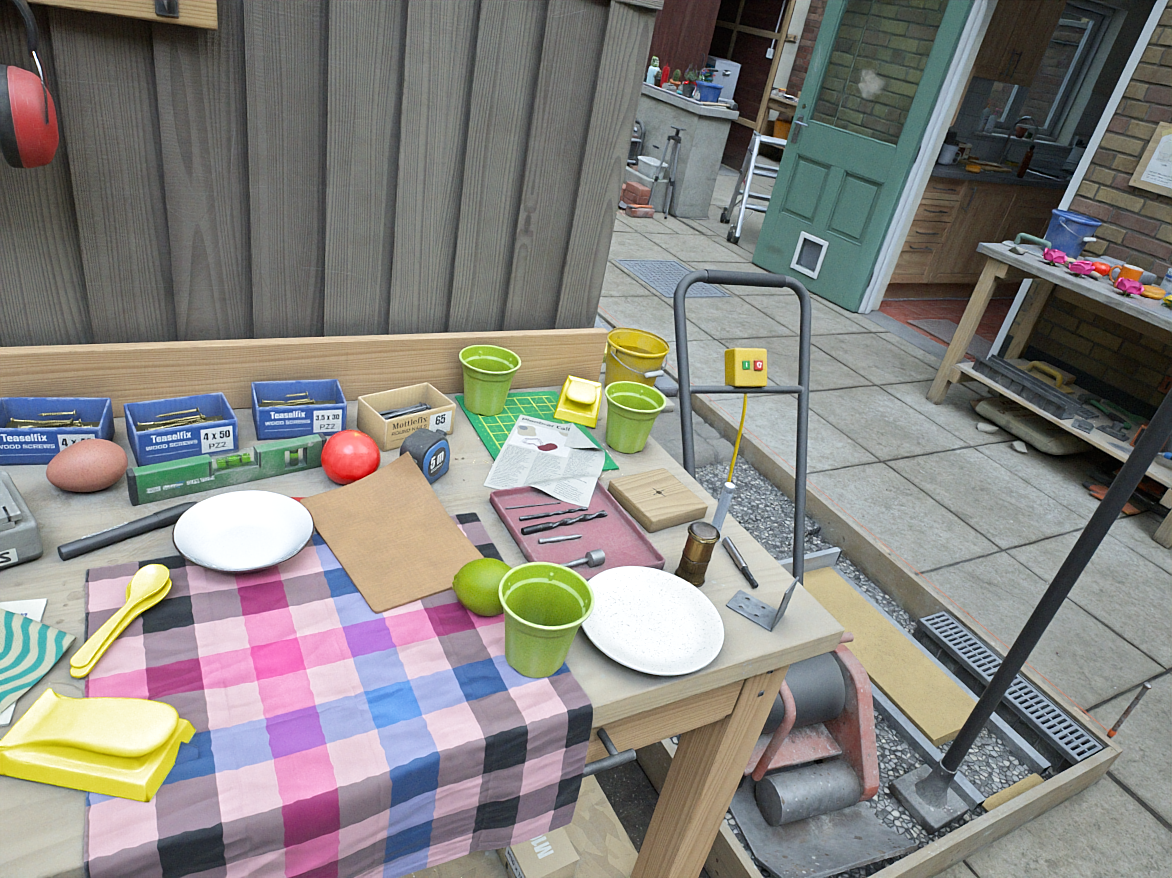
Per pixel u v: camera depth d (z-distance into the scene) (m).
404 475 0.979
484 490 1.041
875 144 4.715
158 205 0.964
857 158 4.825
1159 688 2.341
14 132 0.779
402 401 1.149
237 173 0.987
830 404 3.712
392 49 0.997
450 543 0.925
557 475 1.098
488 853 1.296
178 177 0.953
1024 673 2.094
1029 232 5.732
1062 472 3.542
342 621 0.794
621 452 1.193
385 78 1.010
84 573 0.787
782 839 1.612
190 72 0.905
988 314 5.625
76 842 0.566
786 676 1.643
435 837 0.736
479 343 1.231
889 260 4.934
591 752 0.866
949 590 2.580
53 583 0.769
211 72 0.917
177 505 0.876
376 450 0.991
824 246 5.102
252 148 0.973
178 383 1.042
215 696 0.689
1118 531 3.155
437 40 1.013
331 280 1.107
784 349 4.237
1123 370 3.727
